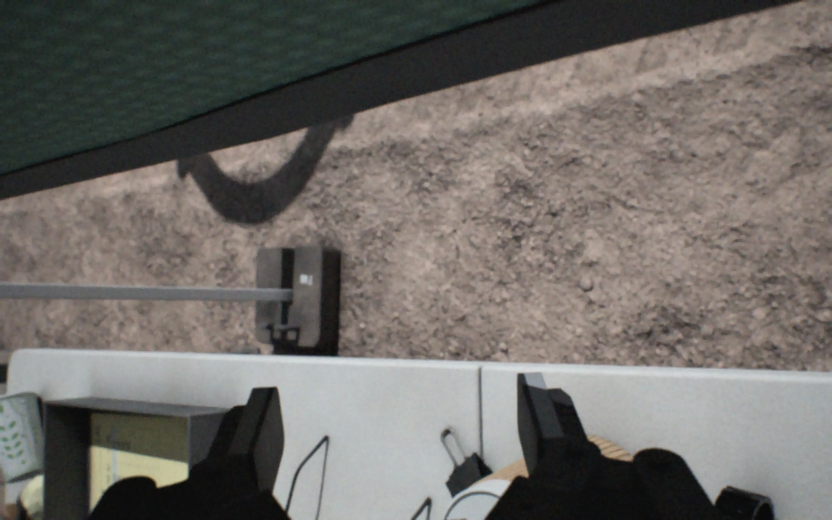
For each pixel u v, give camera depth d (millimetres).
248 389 750
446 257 1554
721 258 1178
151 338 2343
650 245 1258
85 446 968
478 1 107
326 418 670
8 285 1338
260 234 1986
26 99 141
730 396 436
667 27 122
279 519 154
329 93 153
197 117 169
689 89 1224
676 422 457
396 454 611
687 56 1228
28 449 1025
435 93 1593
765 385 424
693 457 449
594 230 1329
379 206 1692
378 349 1675
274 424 215
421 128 1616
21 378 1134
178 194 2271
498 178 1474
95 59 120
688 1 109
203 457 722
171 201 2296
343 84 146
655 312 1247
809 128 1101
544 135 1407
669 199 1239
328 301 1739
